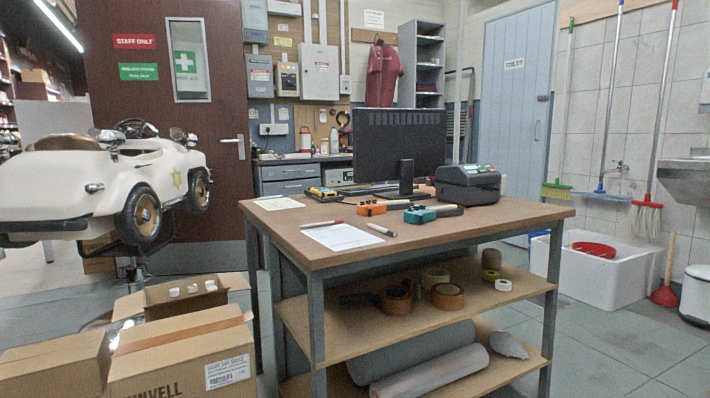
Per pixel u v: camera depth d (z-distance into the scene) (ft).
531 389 4.928
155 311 3.777
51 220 4.504
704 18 6.669
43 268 9.751
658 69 7.312
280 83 9.750
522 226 3.727
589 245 8.200
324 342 2.935
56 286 8.579
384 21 11.330
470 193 4.224
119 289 8.328
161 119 8.296
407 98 11.485
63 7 16.139
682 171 6.198
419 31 11.221
